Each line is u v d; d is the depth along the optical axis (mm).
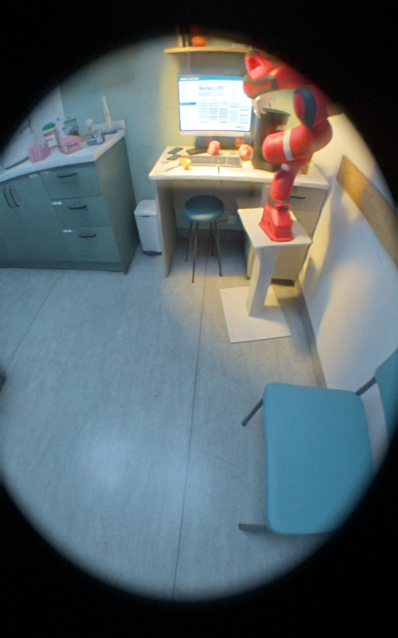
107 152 1399
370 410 750
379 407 697
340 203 1051
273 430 682
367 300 829
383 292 726
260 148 1171
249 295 1499
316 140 627
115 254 1746
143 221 1834
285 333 1454
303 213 1304
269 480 601
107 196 1470
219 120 1349
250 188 1720
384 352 703
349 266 974
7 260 1964
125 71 1312
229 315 1571
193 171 1272
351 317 945
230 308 1610
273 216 1018
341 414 688
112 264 1903
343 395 726
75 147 1277
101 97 1444
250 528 735
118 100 1457
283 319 1525
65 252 1802
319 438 652
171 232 1908
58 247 1773
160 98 1429
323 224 1254
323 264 1250
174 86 1366
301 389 755
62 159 1244
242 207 1840
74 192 1416
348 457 605
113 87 1393
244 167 1289
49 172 1326
